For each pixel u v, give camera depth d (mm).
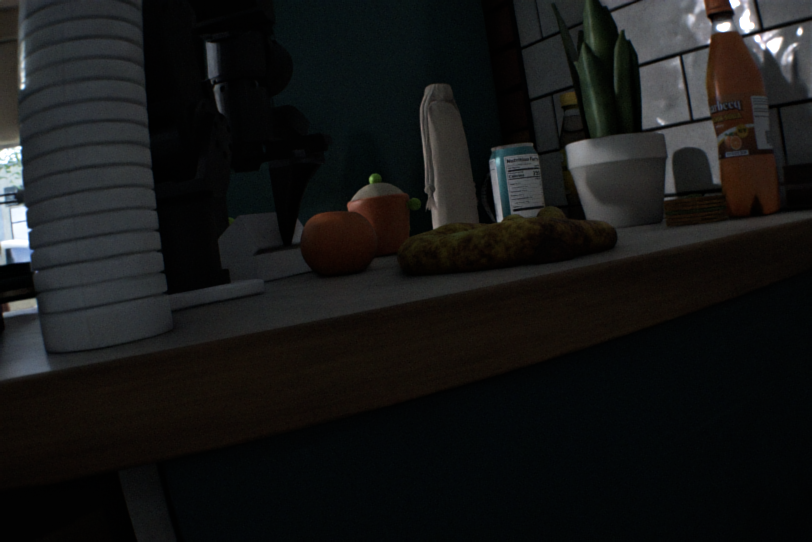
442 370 275
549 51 1099
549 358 305
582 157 683
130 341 261
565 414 324
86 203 249
